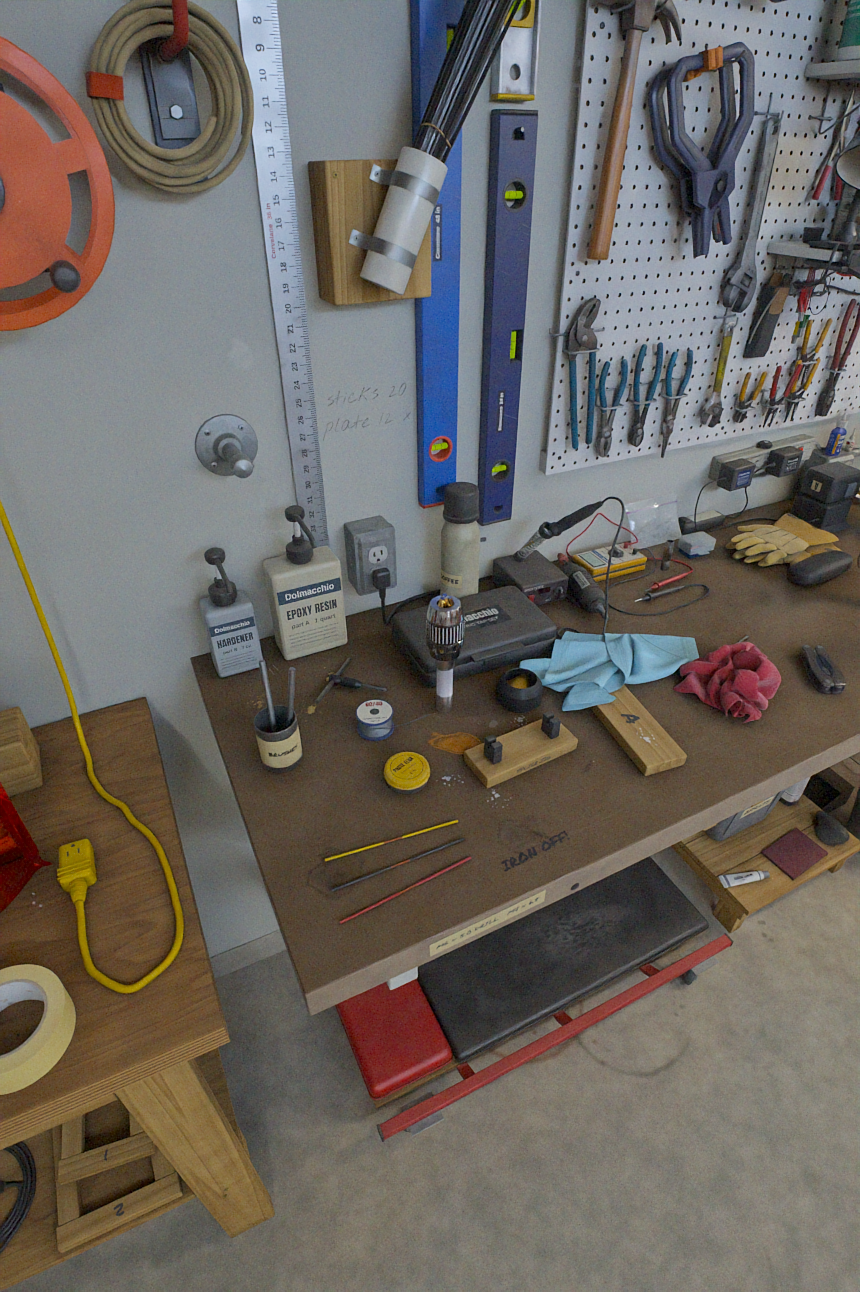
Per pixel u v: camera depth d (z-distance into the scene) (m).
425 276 0.888
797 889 1.811
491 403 1.086
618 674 1.039
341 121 0.807
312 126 0.797
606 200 0.947
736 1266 1.171
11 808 0.776
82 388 0.842
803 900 1.783
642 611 1.219
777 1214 1.233
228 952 1.597
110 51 0.632
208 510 1.002
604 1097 1.411
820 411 1.436
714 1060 1.465
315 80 0.772
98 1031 0.681
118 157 0.732
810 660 1.063
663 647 1.126
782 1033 1.507
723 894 1.694
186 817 1.312
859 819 1.862
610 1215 1.242
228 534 1.037
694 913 1.658
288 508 0.997
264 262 0.856
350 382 0.993
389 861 0.794
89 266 0.670
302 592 1.046
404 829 0.832
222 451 0.943
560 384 1.127
